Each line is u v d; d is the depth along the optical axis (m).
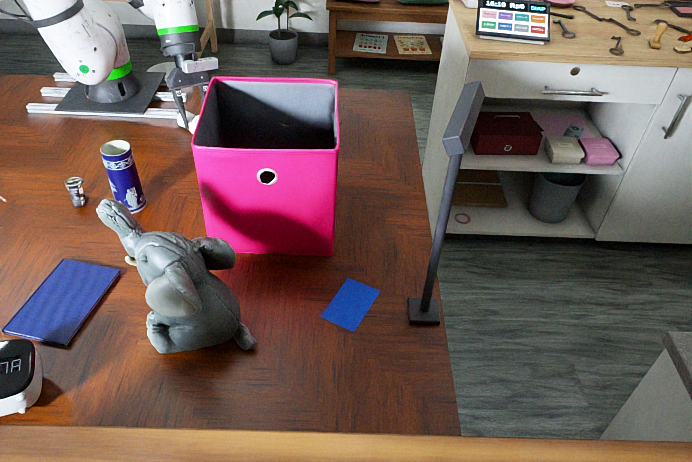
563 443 0.473
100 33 1.348
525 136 2.131
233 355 1.001
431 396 0.957
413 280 1.157
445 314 2.114
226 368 0.981
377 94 1.740
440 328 1.067
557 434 1.768
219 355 1.000
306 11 3.667
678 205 2.218
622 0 2.166
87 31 1.304
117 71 1.548
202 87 1.491
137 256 0.914
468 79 1.851
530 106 2.482
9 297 1.078
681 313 2.168
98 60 1.344
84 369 0.967
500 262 2.335
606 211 2.265
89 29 1.308
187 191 1.343
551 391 1.884
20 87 1.677
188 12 1.382
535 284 2.250
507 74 1.838
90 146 1.465
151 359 0.988
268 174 1.376
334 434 0.470
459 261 2.329
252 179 1.048
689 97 1.891
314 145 1.319
